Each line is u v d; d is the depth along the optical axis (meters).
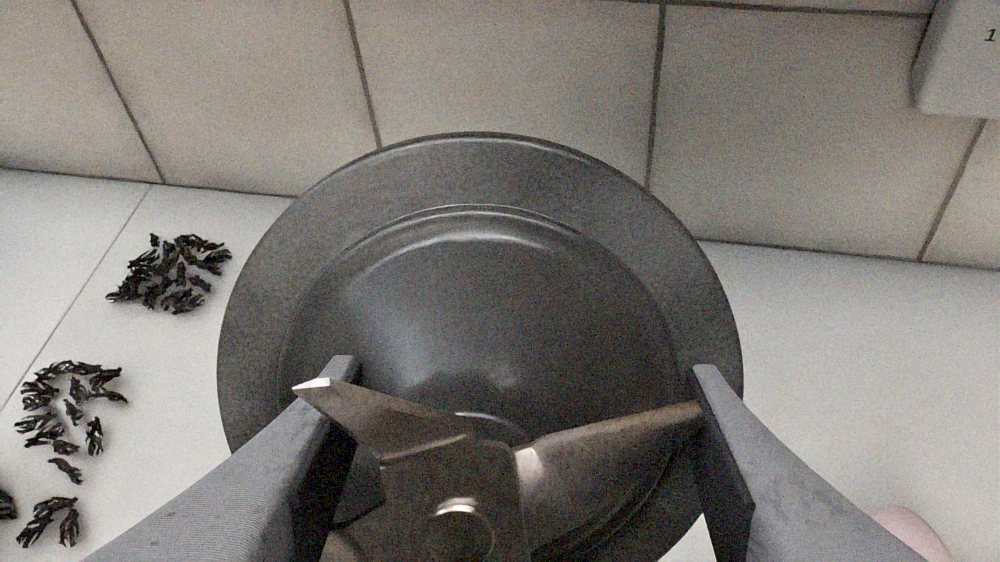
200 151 0.506
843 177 0.430
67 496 0.400
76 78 0.479
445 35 0.410
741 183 0.446
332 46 0.428
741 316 0.448
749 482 0.098
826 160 0.424
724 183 0.448
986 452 0.391
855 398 0.413
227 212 0.519
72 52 0.465
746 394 0.417
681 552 0.368
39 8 0.445
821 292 0.456
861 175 0.427
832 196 0.441
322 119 0.468
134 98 0.483
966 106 0.352
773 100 0.403
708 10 0.374
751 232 0.471
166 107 0.483
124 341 0.458
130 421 0.425
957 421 0.402
